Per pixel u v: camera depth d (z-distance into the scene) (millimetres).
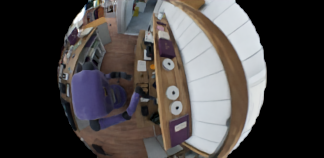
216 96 217
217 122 173
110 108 418
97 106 246
